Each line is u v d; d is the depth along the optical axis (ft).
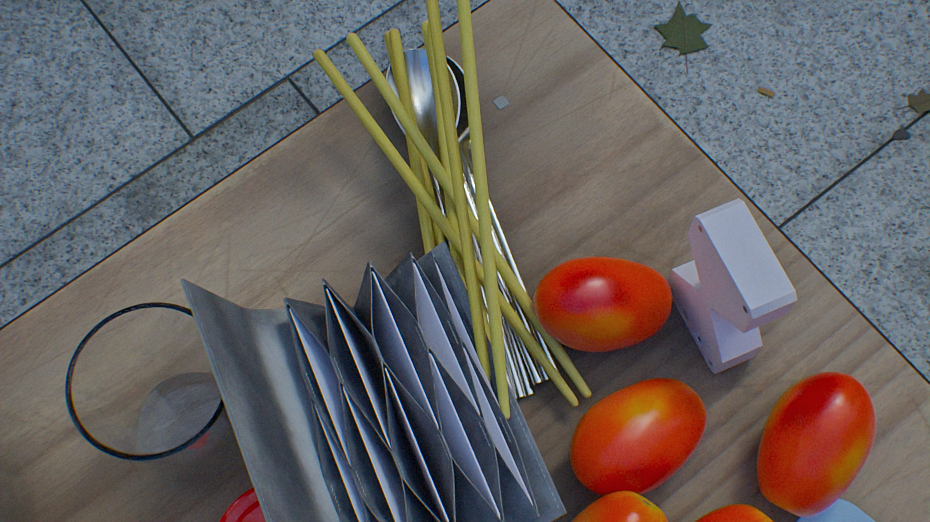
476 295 1.899
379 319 1.926
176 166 5.264
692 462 1.965
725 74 5.427
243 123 5.343
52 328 2.055
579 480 1.857
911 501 1.940
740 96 5.384
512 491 1.807
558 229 2.121
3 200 5.205
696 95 5.387
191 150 5.293
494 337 1.867
